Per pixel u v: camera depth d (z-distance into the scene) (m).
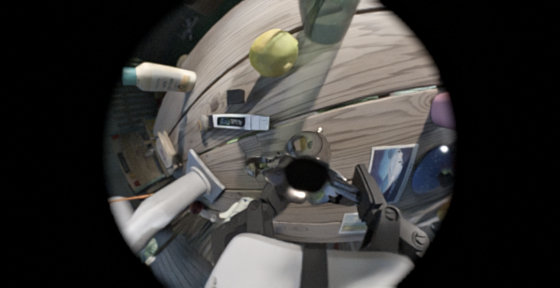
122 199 0.103
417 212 0.135
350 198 0.062
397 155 0.123
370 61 0.094
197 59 0.165
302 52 0.118
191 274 0.856
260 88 0.157
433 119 0.077
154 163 1.108
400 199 0.144
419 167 0.106
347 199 0.063
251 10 0.102
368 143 0.137
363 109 0.123
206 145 0.251
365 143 0.138
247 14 0.106
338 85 0.122
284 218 0.265
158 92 0.946
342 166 0.164
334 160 0.165
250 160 0.101
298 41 0.112
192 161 0.287
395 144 0.120
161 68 0.105
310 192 0.086
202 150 0.265
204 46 0.149
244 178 0.247
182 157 0.335
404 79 0.083
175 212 0.187
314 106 0.144
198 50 0.155
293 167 0.145
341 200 0.066
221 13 0.580
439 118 0.065
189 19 0.632
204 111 0.211
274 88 0.151
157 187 1.092
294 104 0.152
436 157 0.083
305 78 0.132
